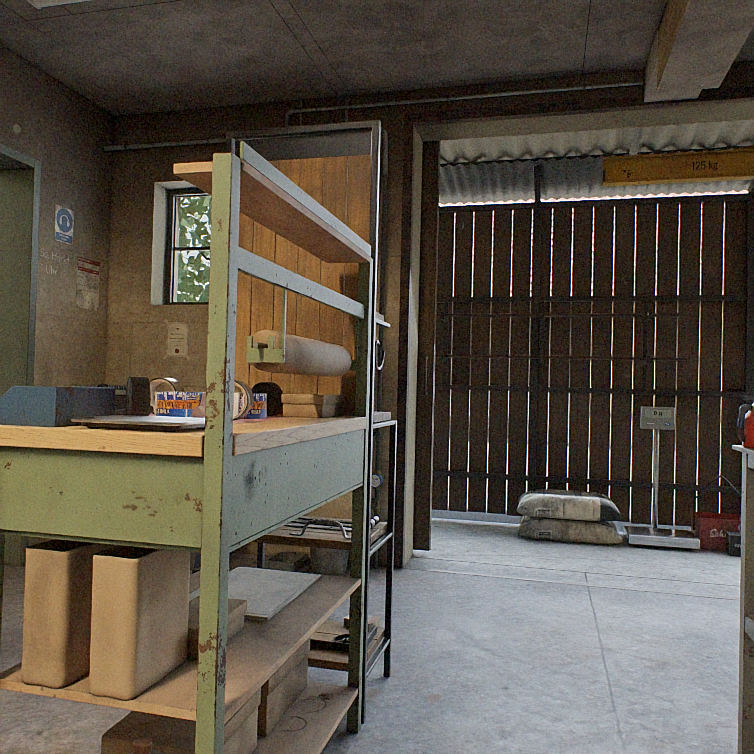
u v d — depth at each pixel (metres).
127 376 4.151
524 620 2.909
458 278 5.140
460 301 5.086
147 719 1.434
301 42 3.254
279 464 1.327
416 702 2.125
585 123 3.691
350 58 3.401
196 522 1.111
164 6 2.972
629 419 4.810
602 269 4.880
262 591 1.749
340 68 3.511
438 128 3.816
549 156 5.494
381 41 3.226
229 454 1.109
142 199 4.155
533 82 3.579
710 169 3.496
